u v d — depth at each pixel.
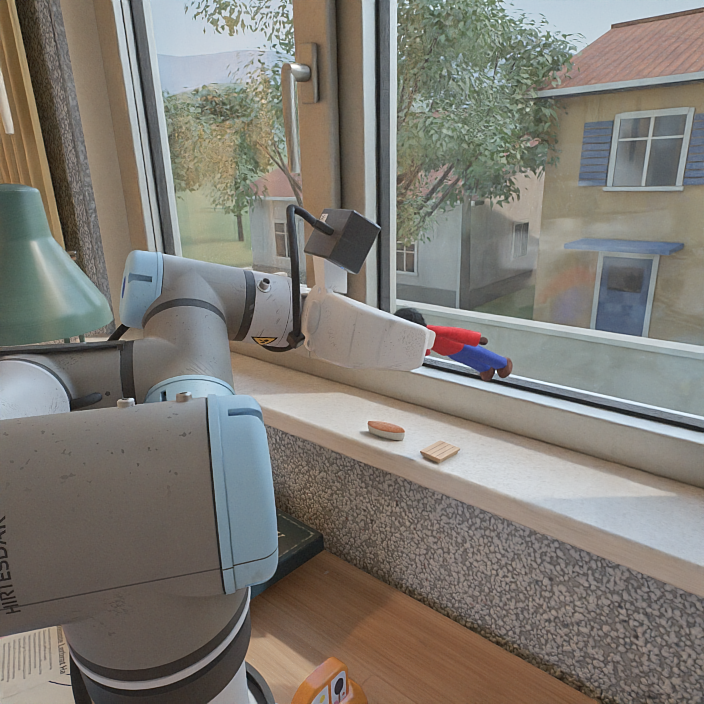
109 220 1.178
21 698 0.661
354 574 0.835
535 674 0.670
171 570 0.195
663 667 0.600
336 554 0.907
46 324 0.552
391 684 0.661
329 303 0.489
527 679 0.664
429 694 0.648
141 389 0.394
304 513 0.934
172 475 0.194
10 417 0.303
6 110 1.028
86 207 1.148
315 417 0.796
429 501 0.749
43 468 0.190
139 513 0.189
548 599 0.670
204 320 0.432
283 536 0.824
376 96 0.769
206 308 0.442
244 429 0.208
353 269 0.504
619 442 0.646
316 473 0.886
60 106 1.106
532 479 0.628
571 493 0.601
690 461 0.603
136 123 1.081
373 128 0.777
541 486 0.615
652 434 0.621
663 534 0.535
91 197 1.143
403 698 0.644
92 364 0.391
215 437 0.203
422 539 0.777
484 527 0.703
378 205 0.813
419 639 0.721
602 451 0.661
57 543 0.184
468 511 0.712
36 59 1.119
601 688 0.654
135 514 0.189
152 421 0.207
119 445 0.198
